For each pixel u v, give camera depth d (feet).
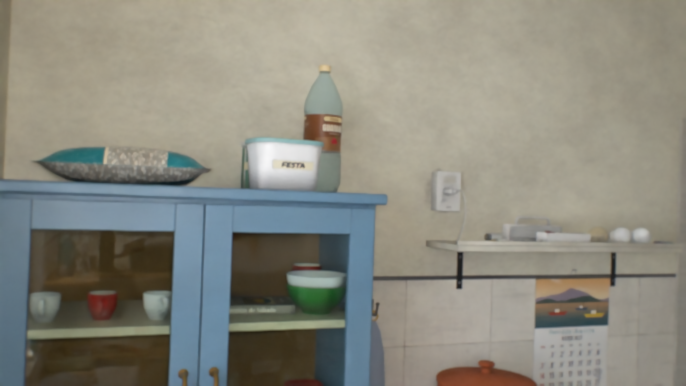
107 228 4.128
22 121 5.102
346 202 4.645
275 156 4.625
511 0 6.688
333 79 6.007
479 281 6.547
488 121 6.589
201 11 5.588
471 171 6.518
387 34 6.199
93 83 5.284
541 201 6.812
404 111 6.260
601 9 7.093
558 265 6.886
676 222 7.463
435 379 6.371
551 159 6.858
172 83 5.502
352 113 6.072
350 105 6.066
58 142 5.192
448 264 6.424
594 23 7.059
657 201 7.365
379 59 6.170
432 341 6.360
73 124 5.231
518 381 5.732
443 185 6.243
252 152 4.716
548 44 6.848
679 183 7.449
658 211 7.369
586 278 6.979
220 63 5.644
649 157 7.325
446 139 6.419
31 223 3.976
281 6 5.836
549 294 6.814
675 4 7.465
